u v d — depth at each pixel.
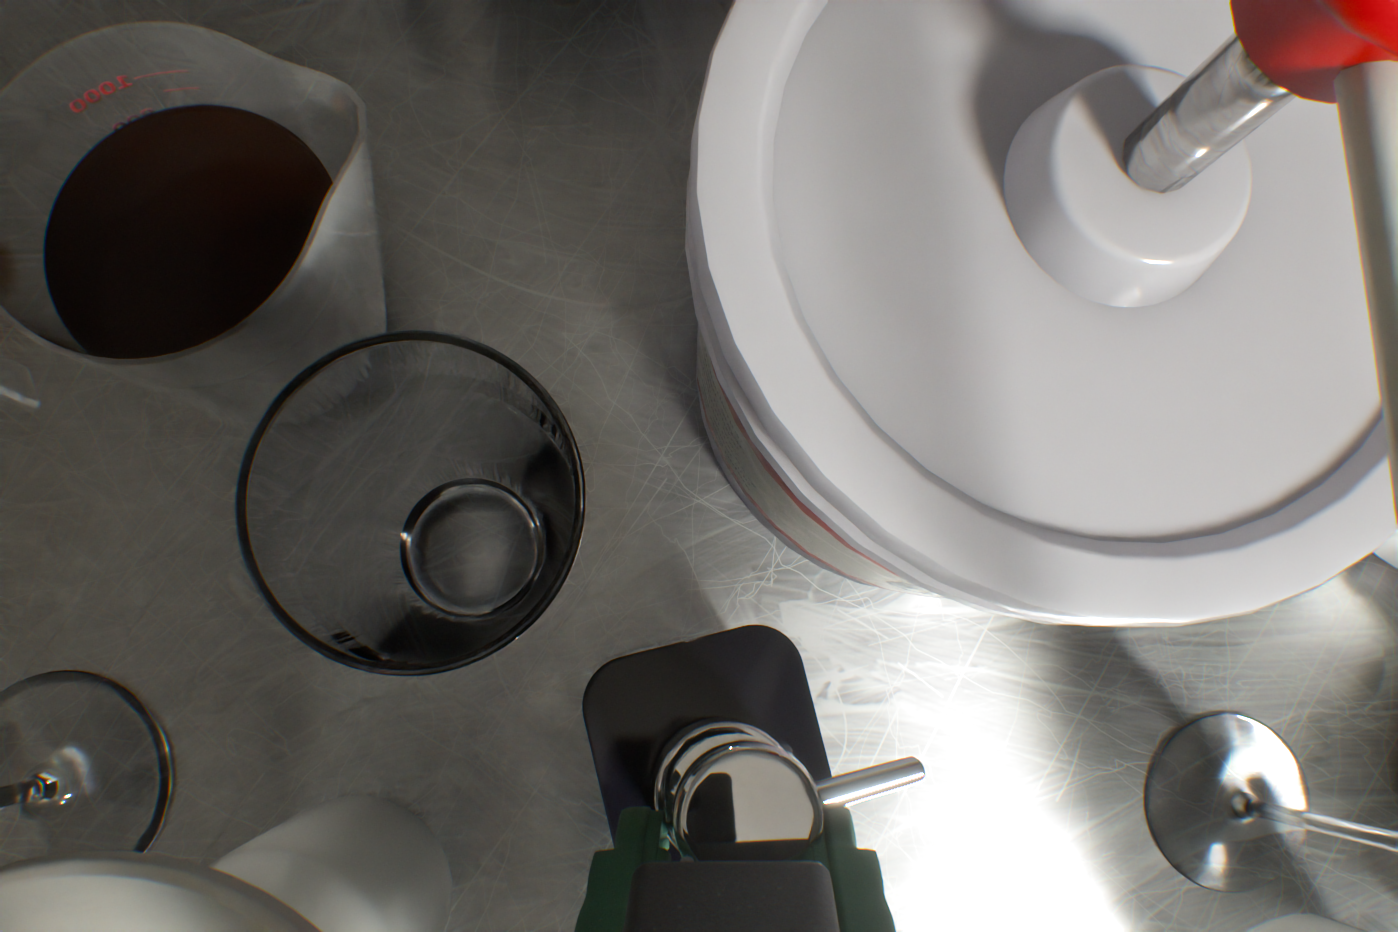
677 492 0.446
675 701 0.311
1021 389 0.267
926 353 0.266
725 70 0.268
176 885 0.184
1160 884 0.436
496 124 0.466
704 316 0.288
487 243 0.457
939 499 0.254
